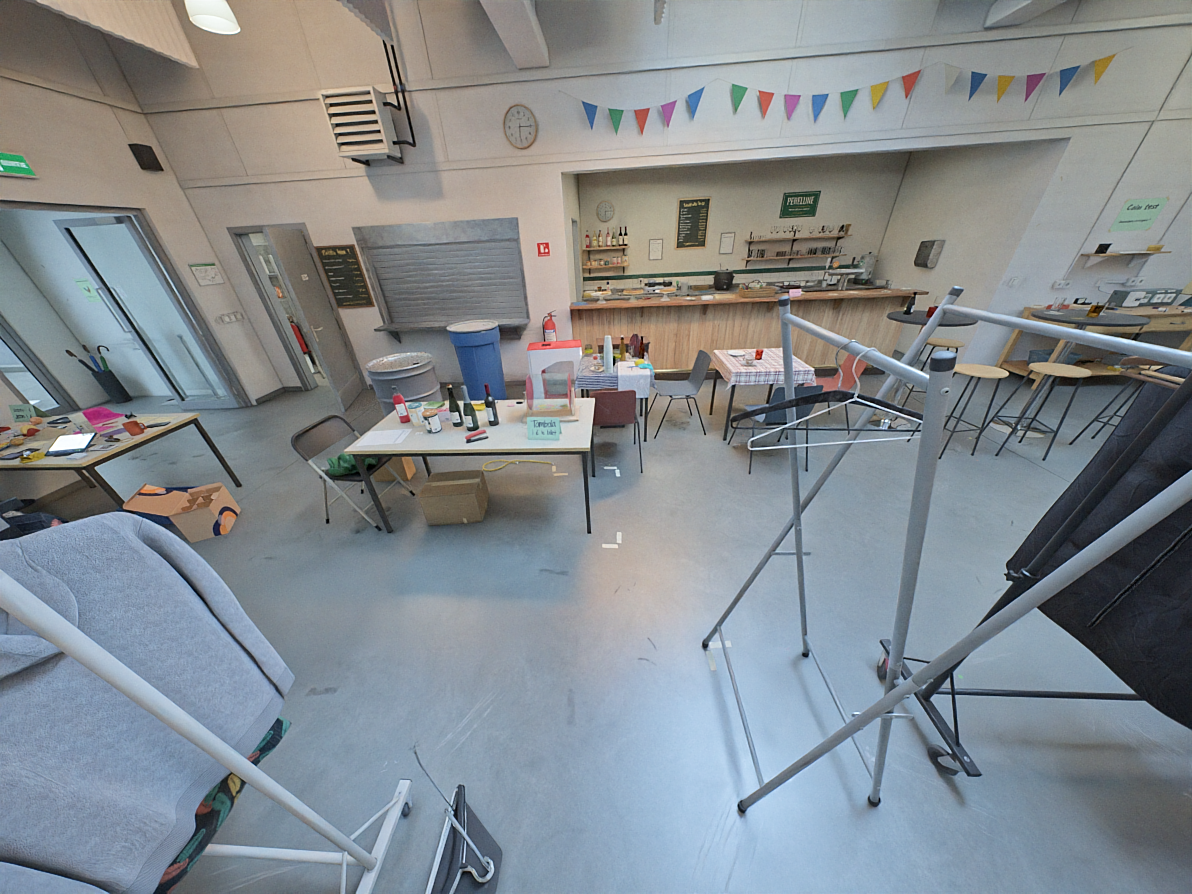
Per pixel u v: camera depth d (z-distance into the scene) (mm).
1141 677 1094
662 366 5215
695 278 6774
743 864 1228
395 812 1305
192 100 3923
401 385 3519
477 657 1886
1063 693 1431
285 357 5398
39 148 3271
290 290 4065
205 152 4155
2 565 554
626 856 1257
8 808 559
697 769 1451
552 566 2388
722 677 1745
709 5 3371
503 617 2080
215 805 999
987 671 1713
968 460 3205
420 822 1355
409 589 2282
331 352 4736
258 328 5191
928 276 5409
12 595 483
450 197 4254
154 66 3796
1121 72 3452
